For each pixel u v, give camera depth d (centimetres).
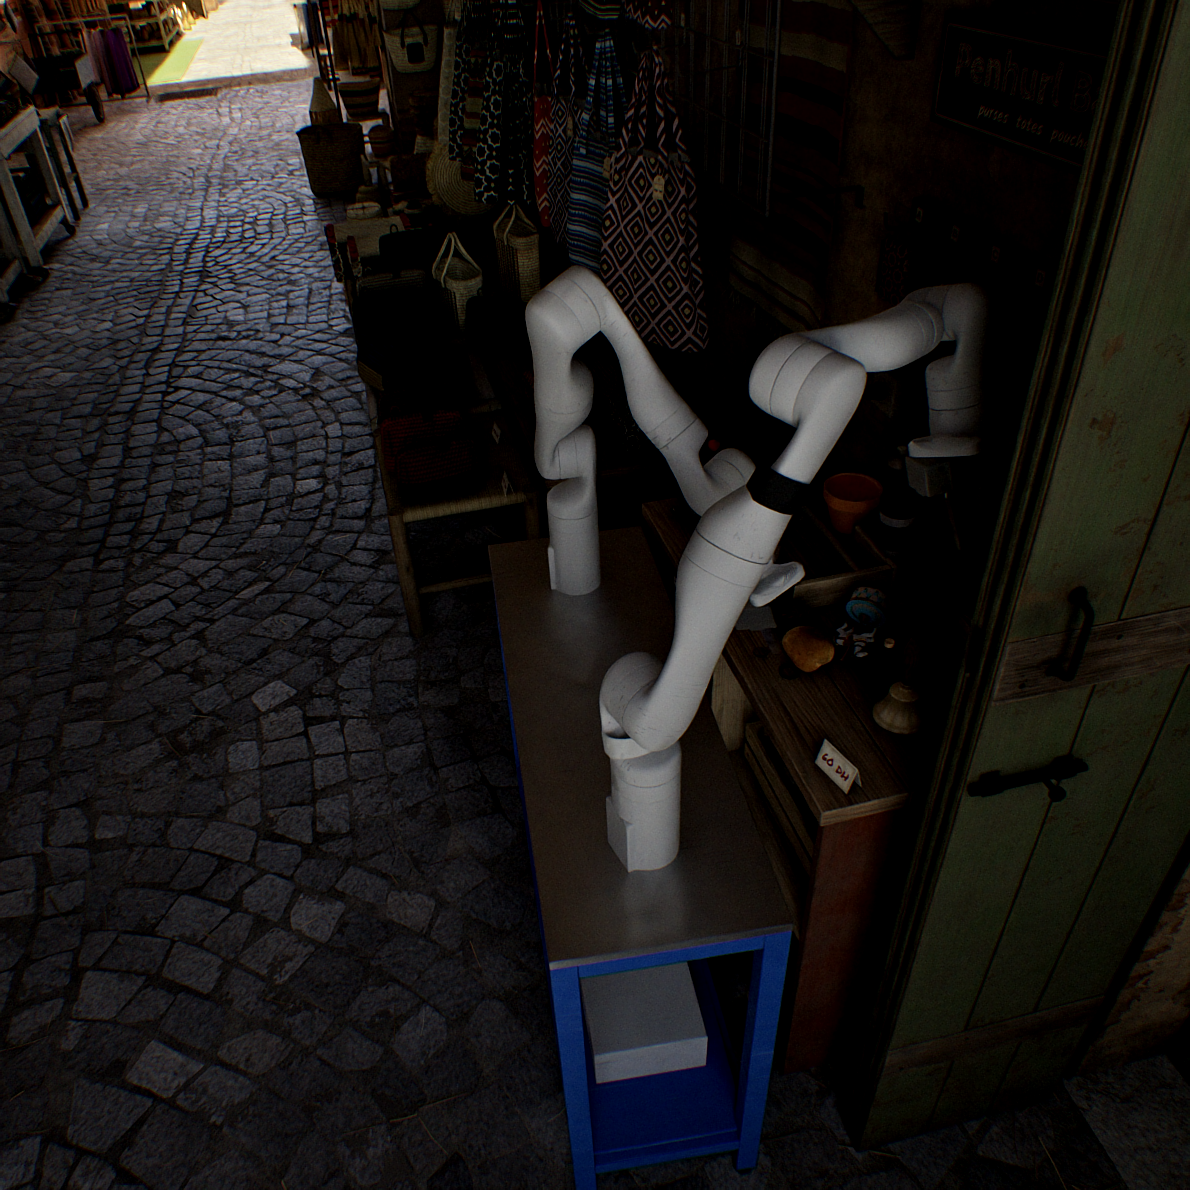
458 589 317.0
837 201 207.6
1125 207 73.0
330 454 397.2
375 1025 198.4
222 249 633.5
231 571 333.5
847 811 136.6
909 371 190.6
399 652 293.4
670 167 217.0
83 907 226.3
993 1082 165.9
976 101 152.8
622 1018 170.4
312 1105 185.9
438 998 202.3
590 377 146.4
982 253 159.1
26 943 218.9
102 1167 178.7
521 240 367.9
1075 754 113.5
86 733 273.3
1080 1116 175.1
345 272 435.7
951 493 130.5
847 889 151.2
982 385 124.3
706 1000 182.6
